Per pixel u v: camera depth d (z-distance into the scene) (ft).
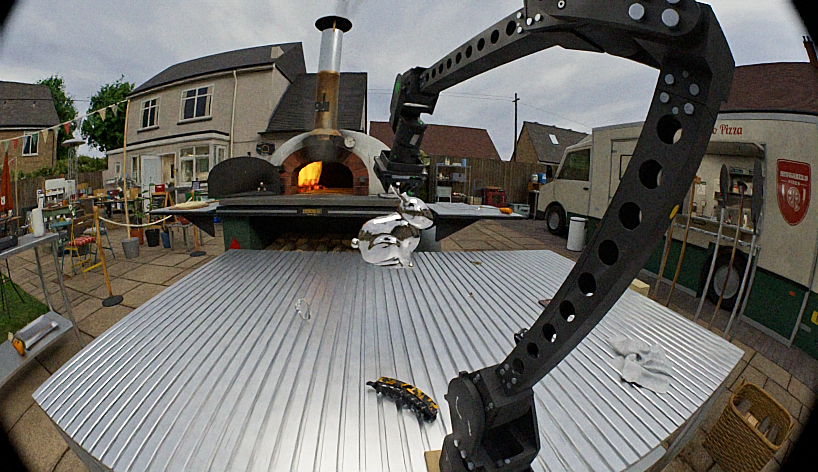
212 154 24.079
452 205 6.806
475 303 2.844
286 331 2.157
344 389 1.582
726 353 1.144
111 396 0.838
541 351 0.613
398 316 2.622
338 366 1.763
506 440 0.863
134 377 1.104
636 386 1.283
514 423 0.888
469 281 3.480
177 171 23.824
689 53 0.190
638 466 1.533
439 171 26.161
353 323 2.375
